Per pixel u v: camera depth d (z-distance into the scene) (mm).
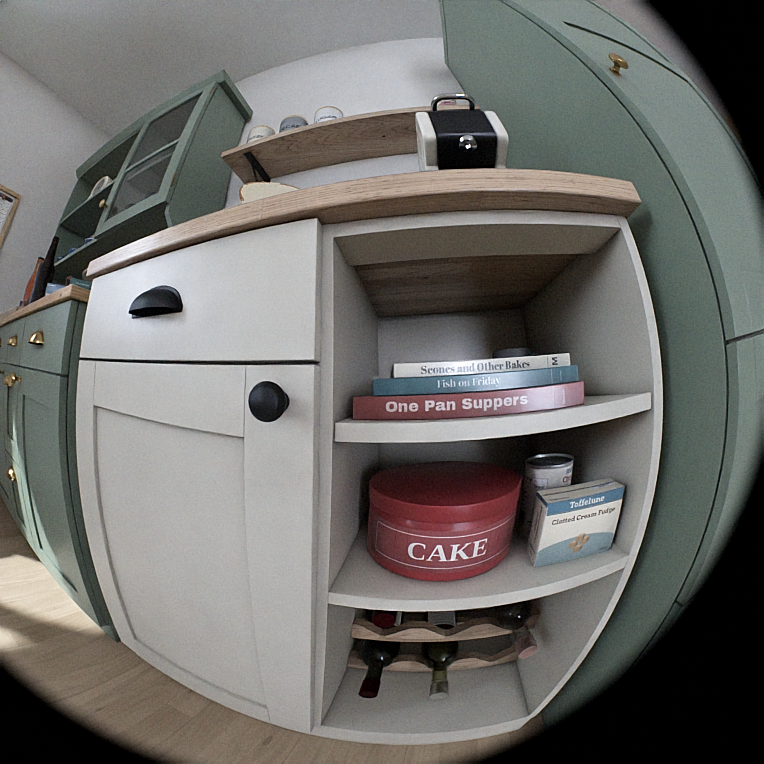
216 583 232
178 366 298
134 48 841
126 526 290
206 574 239
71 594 293
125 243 862
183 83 1193
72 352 417
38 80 706
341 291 314
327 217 288
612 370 227
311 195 277
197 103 797
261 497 235
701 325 98
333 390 260
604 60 127
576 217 210
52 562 340
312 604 195
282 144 754
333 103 931
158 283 341
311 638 180
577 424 179
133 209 725
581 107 221
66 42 576
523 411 219
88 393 355
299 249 280
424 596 185
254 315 279
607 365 239
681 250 120
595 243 231
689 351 118
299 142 748
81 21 497
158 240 345
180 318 312
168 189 677
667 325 159
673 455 118
